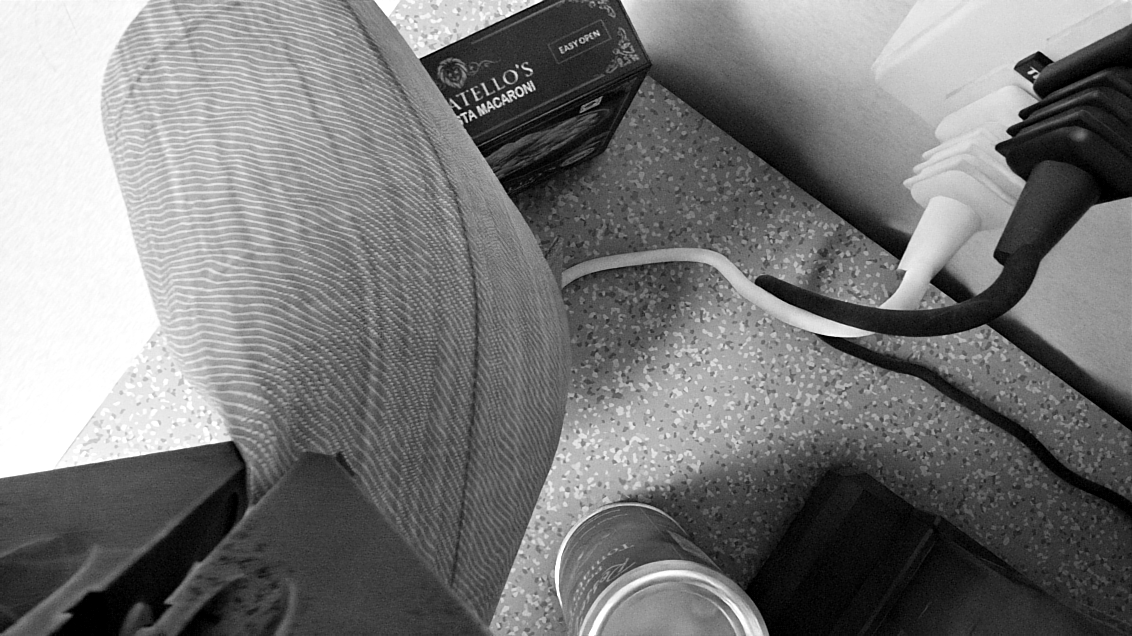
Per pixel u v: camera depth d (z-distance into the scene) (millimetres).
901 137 353
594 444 407
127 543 83
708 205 413
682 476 410
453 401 163
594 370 408
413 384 151
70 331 1270
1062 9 180
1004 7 190
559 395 211
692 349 411
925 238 215
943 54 218
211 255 152
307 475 114
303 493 107
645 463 409
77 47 1278
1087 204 171
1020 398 422
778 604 373
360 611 80
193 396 395
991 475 420
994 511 420
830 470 399
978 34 203
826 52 332
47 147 1273
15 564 77
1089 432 424
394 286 152
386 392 144
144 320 1278
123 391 393
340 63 185
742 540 411
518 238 206
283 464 120
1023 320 439
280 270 142
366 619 78
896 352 418
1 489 90
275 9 192
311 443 127
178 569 94
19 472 1262
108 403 393
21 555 78
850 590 374
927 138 341
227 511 112
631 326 410
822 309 232
